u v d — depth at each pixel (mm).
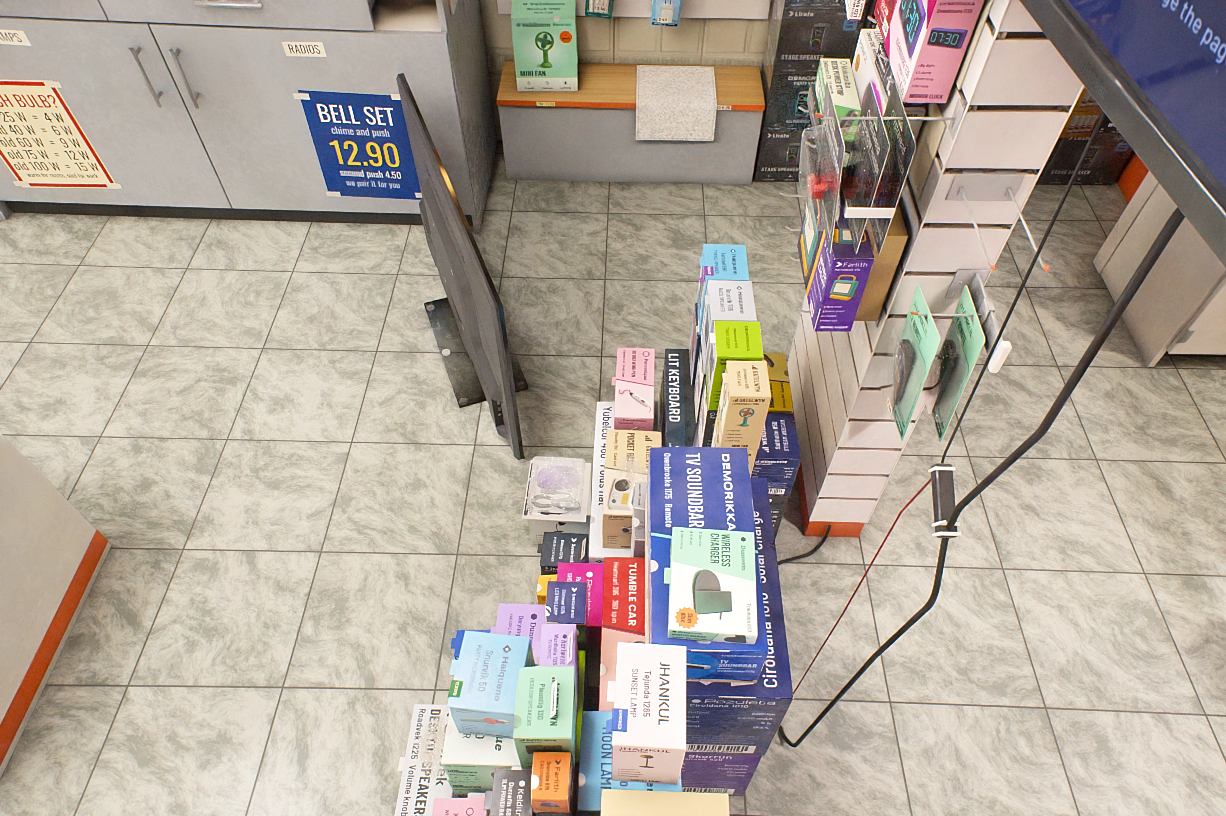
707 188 2947
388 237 2766
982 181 1229
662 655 1010
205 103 2407
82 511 2104
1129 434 2284
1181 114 433
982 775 1732
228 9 2192
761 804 1691
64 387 2352
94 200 2693
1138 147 464
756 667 1172
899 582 2000
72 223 2787
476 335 2105
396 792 1700
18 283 2607
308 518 2095
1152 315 2417
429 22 2265
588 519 1950
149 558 2024
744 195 2924
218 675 1847
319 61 2296
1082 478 2192
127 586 1978
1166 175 444
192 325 2506
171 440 2242
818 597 1973
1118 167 2906
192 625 1919
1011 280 2661
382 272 2660
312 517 2097
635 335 2499
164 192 2659
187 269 2658
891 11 1264
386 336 2487
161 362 2414
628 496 1657
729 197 2916
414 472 2184
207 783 1710
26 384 2358
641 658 1008
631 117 2762
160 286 2608
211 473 2177
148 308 2548
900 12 1218
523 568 2013
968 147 1188
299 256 2703
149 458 2205
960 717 1804
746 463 1319
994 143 1183
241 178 2607
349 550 2040
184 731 1773
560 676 1139
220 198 2671
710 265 1622
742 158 2878
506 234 2783
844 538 2073
